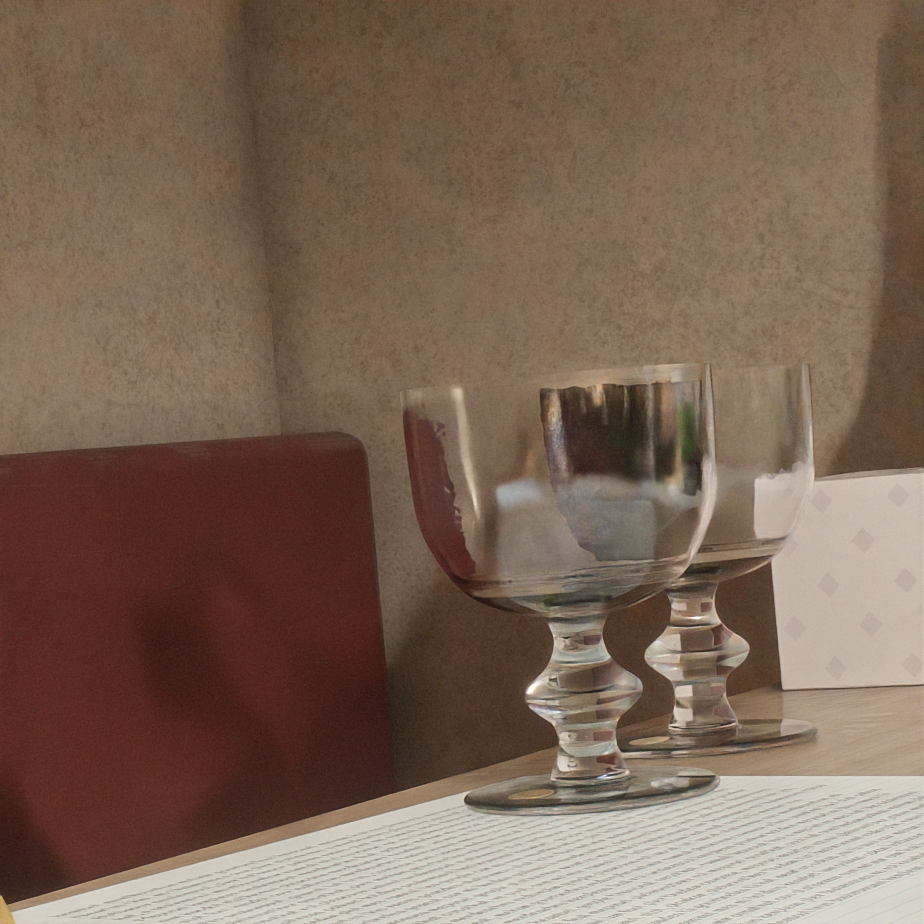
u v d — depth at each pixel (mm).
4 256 1488
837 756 865
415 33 1633
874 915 582
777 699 1061
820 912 591
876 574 1071
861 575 1074
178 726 1461
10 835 1338
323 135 1673
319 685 1578
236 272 1674
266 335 1697
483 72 1609
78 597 1397
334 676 1592
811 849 679
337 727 1591
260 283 1696
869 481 1070
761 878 643
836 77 1488
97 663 1406
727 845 699
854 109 1483
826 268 1497
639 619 1572
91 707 1399
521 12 1593
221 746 1492
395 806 841
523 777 882
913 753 855
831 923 577
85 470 1412
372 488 1668
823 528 1081
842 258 1492
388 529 1663
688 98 1537
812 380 1505
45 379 1510
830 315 1497
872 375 1486
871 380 1486
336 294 1674
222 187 1668
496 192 1609
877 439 1486
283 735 1544
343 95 1664
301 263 1687
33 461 1383
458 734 1644
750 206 1520
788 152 1506
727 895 624
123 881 734
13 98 1504
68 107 1545
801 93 1500
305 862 737
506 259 1607
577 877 669
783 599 1091
